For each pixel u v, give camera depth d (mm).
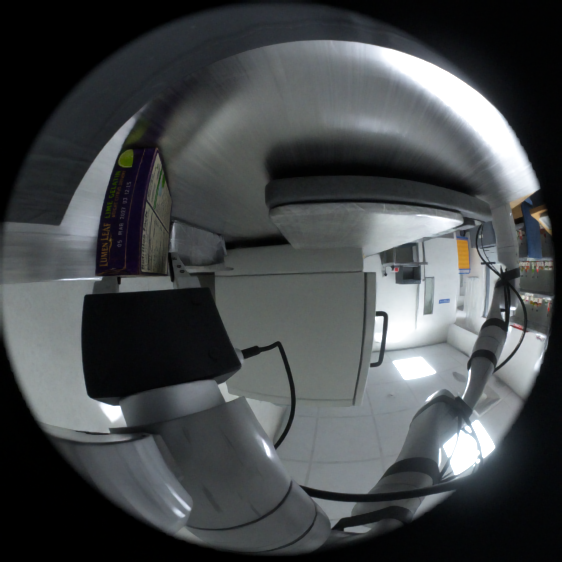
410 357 2203
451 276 2118
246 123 62
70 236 129
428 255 2266
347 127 62
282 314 372
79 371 125
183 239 204
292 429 1262
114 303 62
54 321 100
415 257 2473
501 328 123
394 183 93
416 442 91
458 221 84
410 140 57
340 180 102
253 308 389
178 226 196
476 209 72
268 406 1052
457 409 109
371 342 322
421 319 2326
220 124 60
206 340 79
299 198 110
